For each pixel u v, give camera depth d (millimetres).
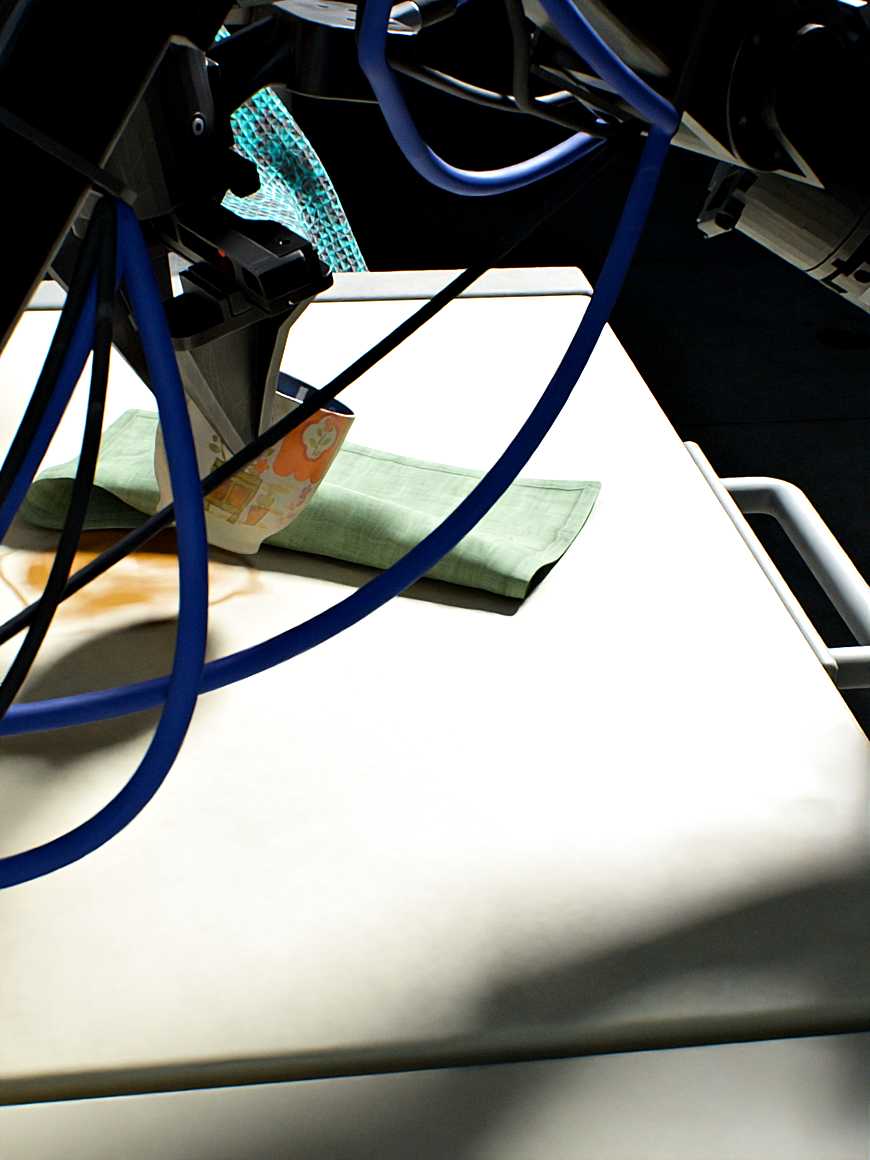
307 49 810
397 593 645
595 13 684
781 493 1045
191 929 728
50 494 956
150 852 763
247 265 763
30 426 560
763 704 859
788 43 729
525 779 809
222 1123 652
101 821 556
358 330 1150
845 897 756
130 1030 685
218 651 876
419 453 1032
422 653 881
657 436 1057
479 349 1136
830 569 986
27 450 561
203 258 792
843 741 839
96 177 554
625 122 708
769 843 781
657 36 699
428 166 711
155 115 779
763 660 886
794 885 761
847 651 922
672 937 734
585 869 764
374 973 713
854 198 797
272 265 761
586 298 1200
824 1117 664
